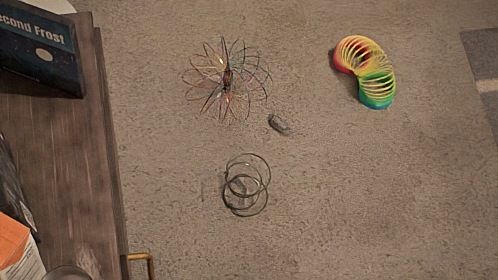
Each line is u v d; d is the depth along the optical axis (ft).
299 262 5.556
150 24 6.389
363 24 6.459
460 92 6.208
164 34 6.351
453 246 5.647
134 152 5.885
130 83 6.143
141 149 5.898
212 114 6.048
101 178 3.942
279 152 5.926
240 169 5.854
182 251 5.562
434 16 6.518
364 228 5.684
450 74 6.278
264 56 6.292
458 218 5.742
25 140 4.020
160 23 6.396
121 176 5.797
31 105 4.109
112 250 3.781
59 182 3.925
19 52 3.986
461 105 6.157
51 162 3.971
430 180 5.867
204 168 5.848
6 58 4.084
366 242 5.638
